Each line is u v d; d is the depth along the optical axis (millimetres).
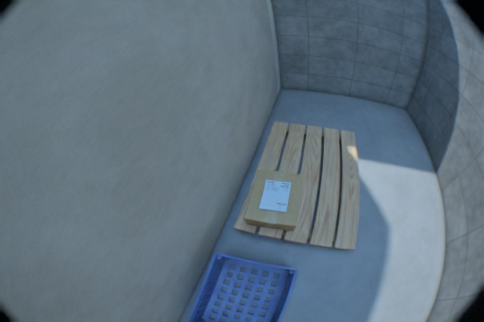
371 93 1218
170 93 331
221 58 477
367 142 978
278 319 367
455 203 420
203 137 493
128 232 285
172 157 385
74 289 144
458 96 375
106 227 237
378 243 580
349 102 1291
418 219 568
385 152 897
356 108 1225
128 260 281
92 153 205
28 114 100
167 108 335
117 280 245
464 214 313
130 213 289
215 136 559
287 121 1230
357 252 587
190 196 486
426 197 621
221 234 783
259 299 546
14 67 54
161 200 372
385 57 864
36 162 123
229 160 710
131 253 291
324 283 536
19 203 96
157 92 297
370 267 517
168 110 340
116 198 257
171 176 394
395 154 868
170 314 430
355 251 594
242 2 481
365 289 452
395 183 748
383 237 590
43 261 111
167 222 402
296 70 1352
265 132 1189
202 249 621
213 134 544
